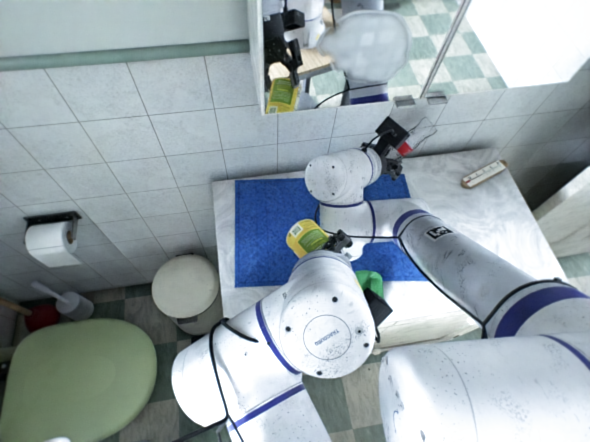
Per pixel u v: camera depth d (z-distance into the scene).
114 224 1.267
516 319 0.426
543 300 0.420
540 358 0.319
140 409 1.144
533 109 1.094
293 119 0.962
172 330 1.682
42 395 1.145
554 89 1.032
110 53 0.715
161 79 0.791
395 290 0.966
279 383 0.421
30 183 1.014
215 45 0.735
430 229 0.694
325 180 0.785
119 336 1.232
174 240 1.442
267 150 1.055
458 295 0.557
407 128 1.073
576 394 0.295
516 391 0.295
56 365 1.185
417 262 0.701
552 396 0.293
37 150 0.912
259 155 1.068
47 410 1.127
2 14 0.631
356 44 0.590
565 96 1.067
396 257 1.005
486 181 1.134
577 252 1.875
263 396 0.410
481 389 0.296
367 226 0.841
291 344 0.382
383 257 1.004
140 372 1.184
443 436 0.278
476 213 1.081
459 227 1.058
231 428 0.417
